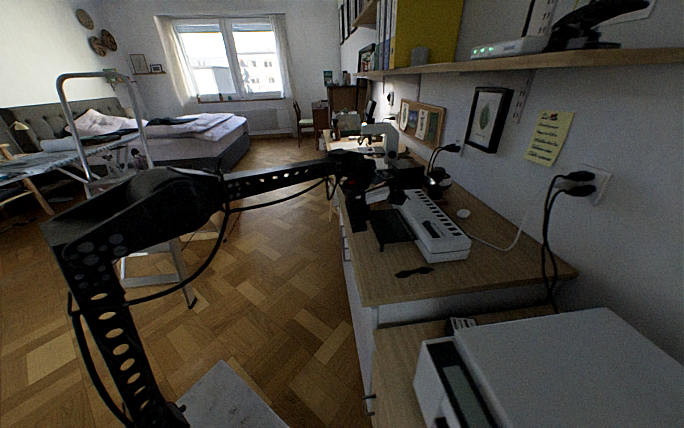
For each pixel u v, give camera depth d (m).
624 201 0.524
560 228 0.672
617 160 0.529
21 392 1.100
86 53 3.840
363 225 0.689
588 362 0.355
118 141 1.623
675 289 0.459
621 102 0.513
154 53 4.648
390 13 1.020
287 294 1.544
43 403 1.058
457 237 0.660
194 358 1.207
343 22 4.133
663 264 0.472
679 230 0.447
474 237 0.766
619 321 0.410
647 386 0.326
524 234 0.778
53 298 1.584
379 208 0.963
